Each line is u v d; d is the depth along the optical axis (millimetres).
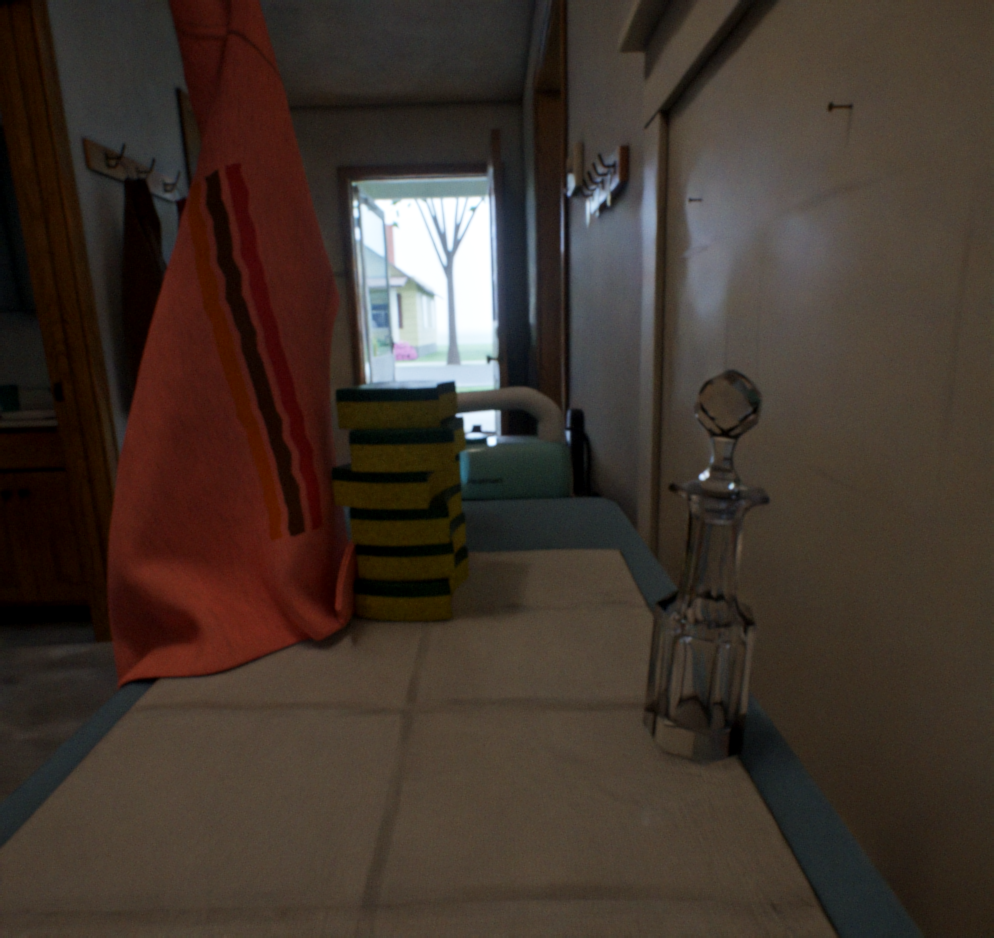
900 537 332
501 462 806
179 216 2417
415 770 298
